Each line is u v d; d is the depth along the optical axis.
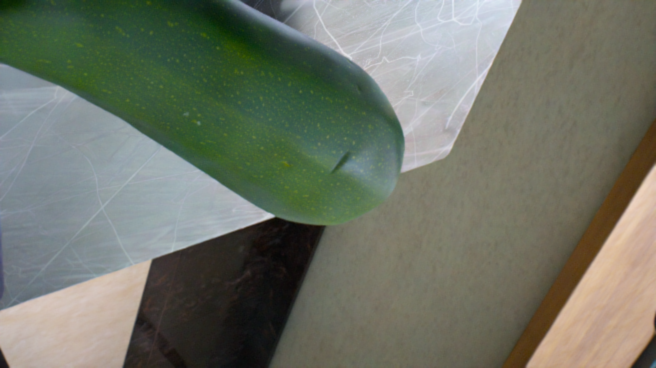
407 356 2.469
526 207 2.095
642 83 1.834
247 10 0.370
